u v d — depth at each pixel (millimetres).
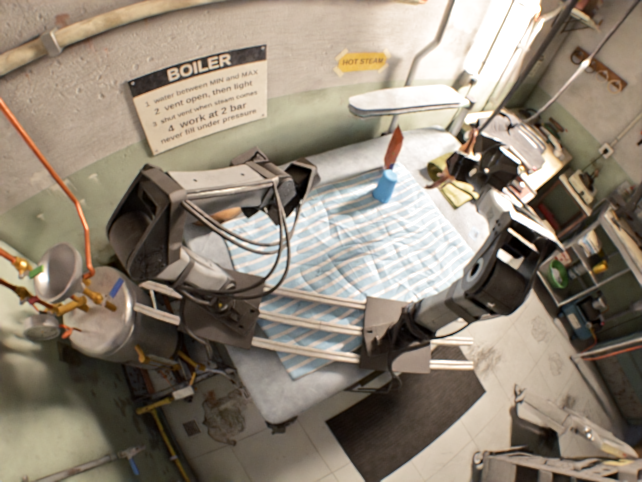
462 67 985
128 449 580
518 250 298
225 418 1188
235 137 791
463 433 1231
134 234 268
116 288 521
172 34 427
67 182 534
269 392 572
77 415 528
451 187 963
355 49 707
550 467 677
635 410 1102
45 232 583
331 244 787
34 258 610
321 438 1195
